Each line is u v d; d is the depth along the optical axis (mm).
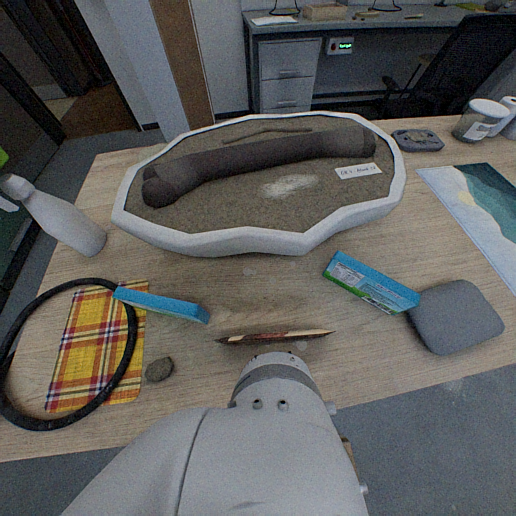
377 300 334
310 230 280
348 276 333
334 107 2310
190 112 1402
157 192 295
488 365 300
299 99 1626
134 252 424
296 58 1372
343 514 61
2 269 1187
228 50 1711
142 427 274
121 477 64
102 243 429
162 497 66
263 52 1314
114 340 334
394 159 356
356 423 876
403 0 1532
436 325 300
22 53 2316
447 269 385
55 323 351
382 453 818
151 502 62
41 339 337
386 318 343
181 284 385
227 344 280
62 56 2471
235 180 339
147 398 292
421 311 313
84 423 276
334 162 359
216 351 325
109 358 320
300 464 73
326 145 350
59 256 425
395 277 381
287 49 1319
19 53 2312
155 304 287
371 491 759
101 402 281
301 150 345
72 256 424
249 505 63
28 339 337
